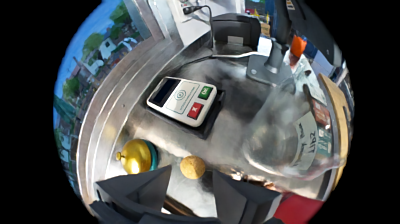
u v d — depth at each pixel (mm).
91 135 86
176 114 133
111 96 113
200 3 175
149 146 145
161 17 120
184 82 160
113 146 128
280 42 107
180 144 150
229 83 187
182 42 220
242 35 231
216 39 293
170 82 168
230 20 203
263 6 2181
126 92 141
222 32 254
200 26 251
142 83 170
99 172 83
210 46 273
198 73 221
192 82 156
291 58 196
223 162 124
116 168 130
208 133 143
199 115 124
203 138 128
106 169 108
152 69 179
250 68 186
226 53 246
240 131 139
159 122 179
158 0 76
